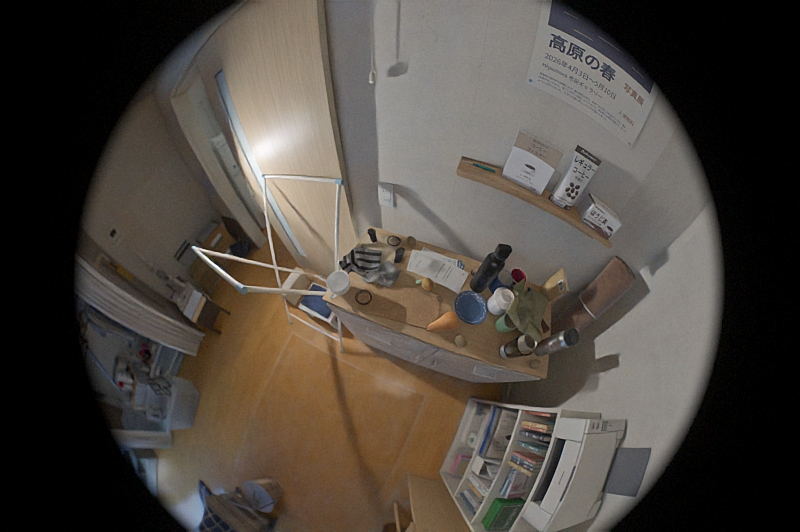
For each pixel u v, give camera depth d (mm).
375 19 152
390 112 425
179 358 1093
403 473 928
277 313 1538
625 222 312
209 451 714
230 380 1165
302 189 801
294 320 1515
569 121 229
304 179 701
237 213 1432
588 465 175
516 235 636
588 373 537
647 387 188
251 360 1294
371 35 195
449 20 130
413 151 527
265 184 789
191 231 1323
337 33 192
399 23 161
